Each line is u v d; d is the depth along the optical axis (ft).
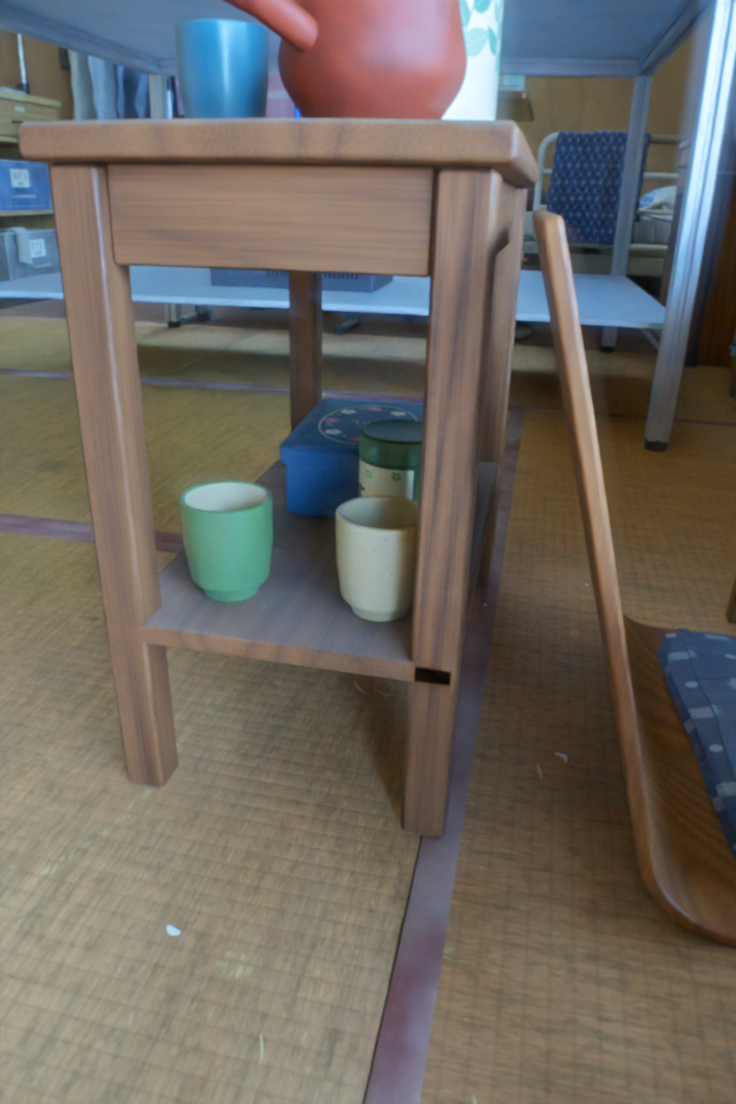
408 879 1.738
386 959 1.546
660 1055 1.370
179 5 5.327
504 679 2.475
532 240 9.154
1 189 10.102
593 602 2.963
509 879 1.741
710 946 1.584
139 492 1.671
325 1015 1.432
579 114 10.973
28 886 1.680
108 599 1.750
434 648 1.622
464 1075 1.334
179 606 1.844
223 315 9.583
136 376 1.600
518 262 2.605
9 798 1.926
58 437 4.754
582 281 6.844
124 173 1.383
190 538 1.793
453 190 1.259
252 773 2.044
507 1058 1.364
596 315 4.772
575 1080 1.328
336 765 2.082
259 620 1.794
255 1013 1.431
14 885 1.681
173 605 1.847
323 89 1.374
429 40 1.329
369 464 1.982
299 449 2.279
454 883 1.728
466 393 1.391
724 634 2.685
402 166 1.289
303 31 1.305
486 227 1.272
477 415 1.412
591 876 1.753
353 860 1.782
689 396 6.223
